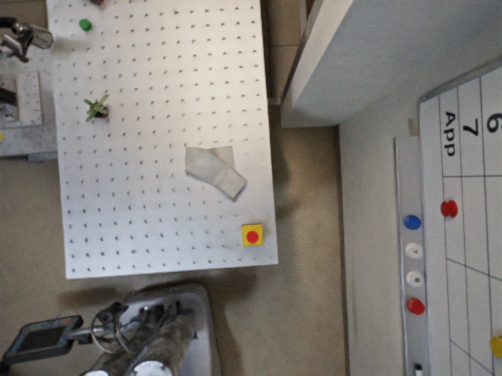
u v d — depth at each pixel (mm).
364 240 1532
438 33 711
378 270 1374
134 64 1234
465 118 747
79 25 1214
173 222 1234
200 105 1234
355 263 1687
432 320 928
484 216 700
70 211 1246
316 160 1956
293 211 1956
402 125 1099
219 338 1956
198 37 1234
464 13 626
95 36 1234
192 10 1234
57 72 1234
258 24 1234
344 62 868
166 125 1234
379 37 719
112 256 1234
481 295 720
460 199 778
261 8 1957
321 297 1956
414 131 1020
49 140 1484
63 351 1499
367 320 1540
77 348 1956
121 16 1234
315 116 1625
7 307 1956
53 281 1956
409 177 952
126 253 1234
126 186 1234
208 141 1234
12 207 1956
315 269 1956
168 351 1331
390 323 1273
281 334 1956
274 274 1956
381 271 1341
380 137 1289
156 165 1234
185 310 1837
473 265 742
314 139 1956
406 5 586
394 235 1201
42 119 1480
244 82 1234
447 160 823
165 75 1234
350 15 614
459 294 799
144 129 1234
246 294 1956
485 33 699
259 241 1180
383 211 1293
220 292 1956
